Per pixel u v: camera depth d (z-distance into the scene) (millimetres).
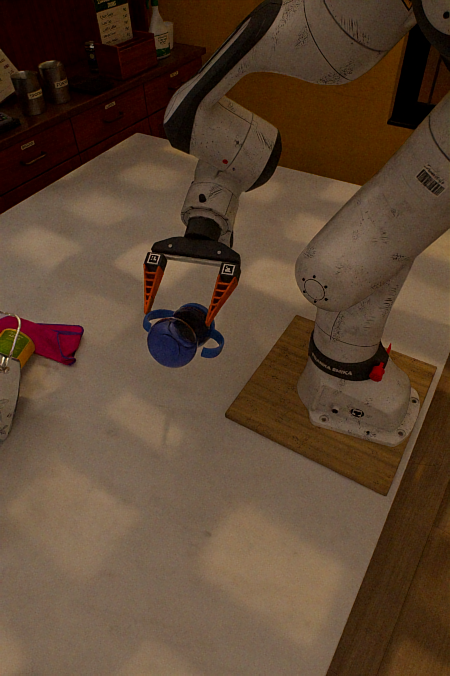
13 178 1734
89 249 1280
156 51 2167
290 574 688
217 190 740
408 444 828
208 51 2386
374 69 2001
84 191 1505
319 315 746
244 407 880
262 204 1405
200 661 618
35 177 1817
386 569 1451
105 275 1198
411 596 1396
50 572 703
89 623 654
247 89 2395
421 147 488
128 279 1183
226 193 746
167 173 1566
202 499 773
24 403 925
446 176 478
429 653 1295
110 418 892
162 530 740
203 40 2364
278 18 514
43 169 1827
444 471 1668
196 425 874
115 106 2002
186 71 2283
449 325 1026
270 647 625
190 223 746
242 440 848
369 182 567
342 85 2117
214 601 667
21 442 863
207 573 693
